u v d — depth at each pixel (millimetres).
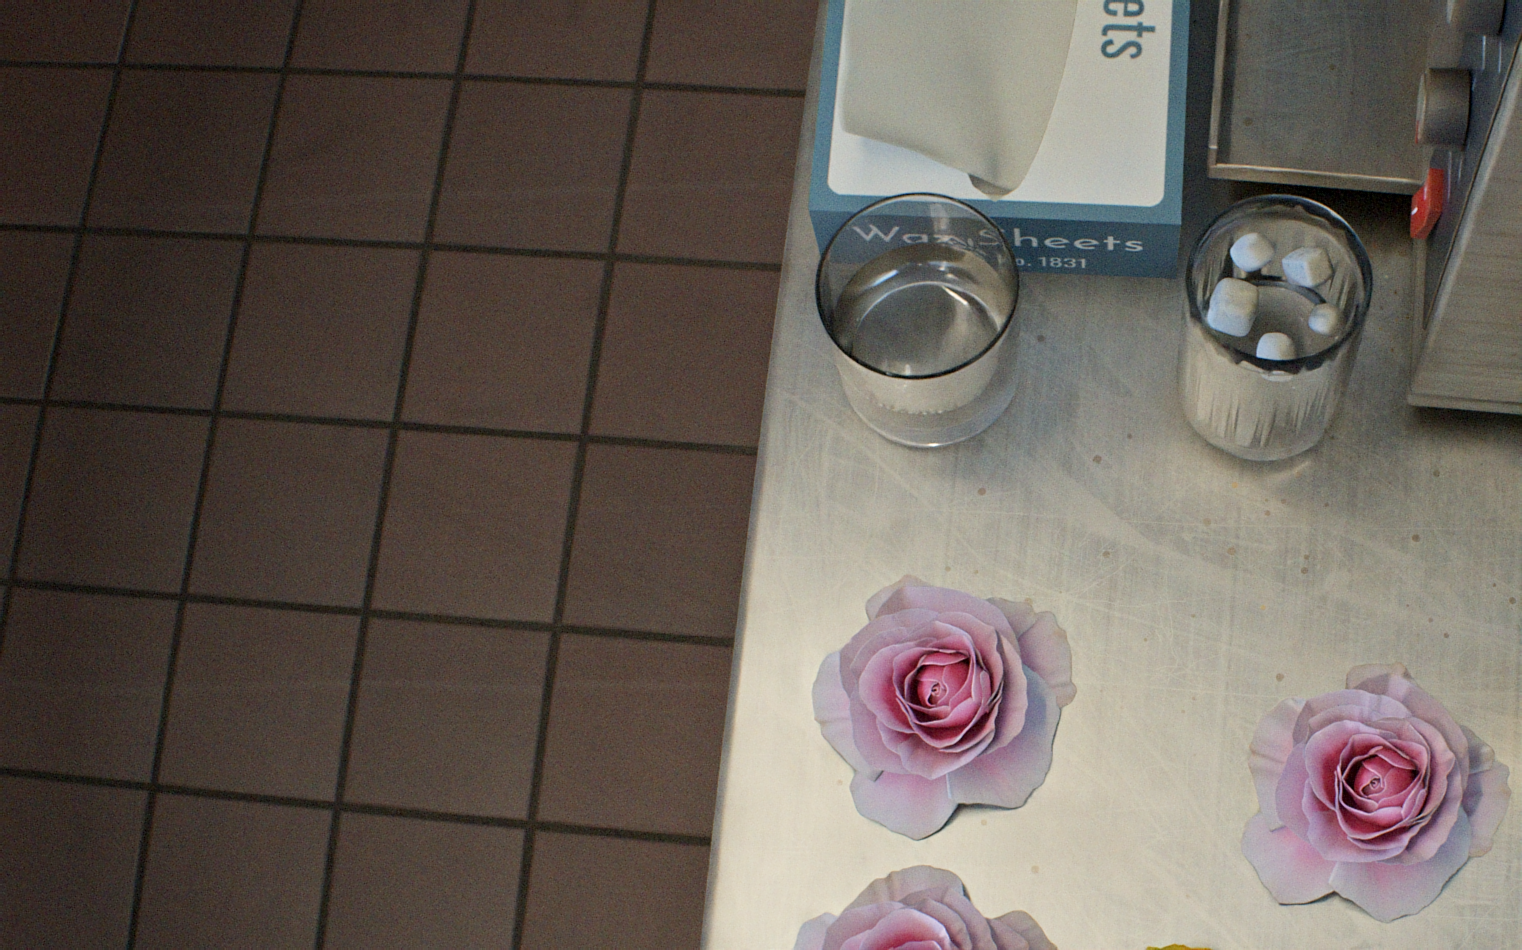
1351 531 1099
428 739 1999
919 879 1050
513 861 1977
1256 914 1057
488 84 2141
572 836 1983
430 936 1961
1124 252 1099
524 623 2026
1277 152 1088
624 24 2157
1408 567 1095
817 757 1071
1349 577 1093
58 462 2052
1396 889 1054
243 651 2014
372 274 2097
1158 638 1086
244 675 2010
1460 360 1032
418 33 2153
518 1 2162
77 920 1957
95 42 2150
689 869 1978
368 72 2145
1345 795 1044
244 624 2020
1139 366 1115
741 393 2075
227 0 2161
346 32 2153
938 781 1060
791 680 1078
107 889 1964
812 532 1095
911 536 1095
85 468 2051
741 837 1062
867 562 1092
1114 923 1055
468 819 1986
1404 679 1059
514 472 2055
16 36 2151
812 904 1055
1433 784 1040
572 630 2025
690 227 2110
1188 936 1055
